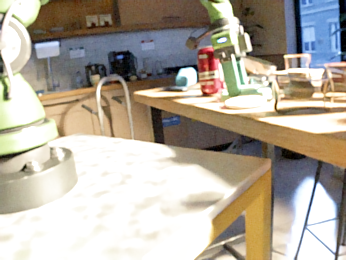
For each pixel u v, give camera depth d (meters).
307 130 0.337
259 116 0.440
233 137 3.278
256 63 0.990
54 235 0.298
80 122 2.623
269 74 0.999
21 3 0.359
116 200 0.371
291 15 3.031
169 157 0.519
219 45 0.590
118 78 2.283
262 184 0.440
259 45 3.317
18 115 0.367
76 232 0.301
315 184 1.269
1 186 0.343
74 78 3.062
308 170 2.510
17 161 0.376
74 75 3.056
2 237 0.298
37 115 0.395
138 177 0.441
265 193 0.450
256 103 0.507
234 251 1.185
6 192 0.345
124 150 0.592
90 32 2.812
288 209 1.924
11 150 0.357
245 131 0.456
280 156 2.945
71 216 0.338
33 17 0.386
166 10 3.057
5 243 0.286
